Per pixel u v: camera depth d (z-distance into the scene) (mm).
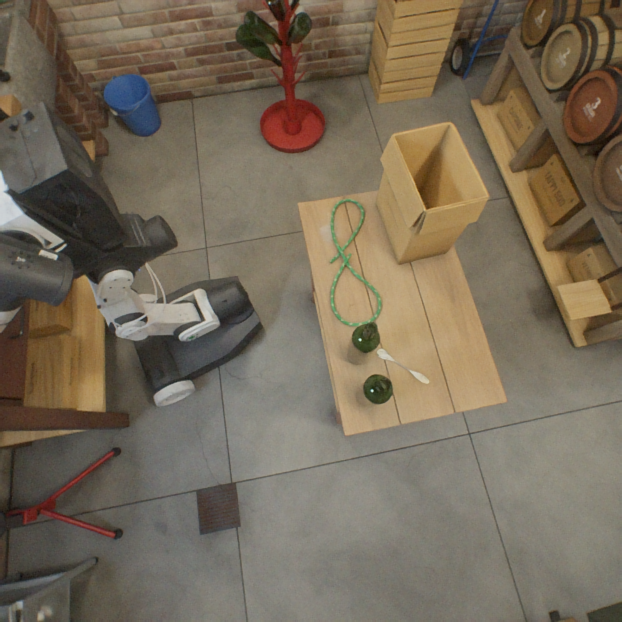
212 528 1682
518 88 2221
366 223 1225
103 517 1700
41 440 1812
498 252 2148
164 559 1646
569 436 1817
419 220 927
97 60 2182
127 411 1857
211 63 2334
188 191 2289
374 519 1699
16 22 1556
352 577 1624
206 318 1665
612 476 1757
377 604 1591
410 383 1054
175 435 1820
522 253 2146
